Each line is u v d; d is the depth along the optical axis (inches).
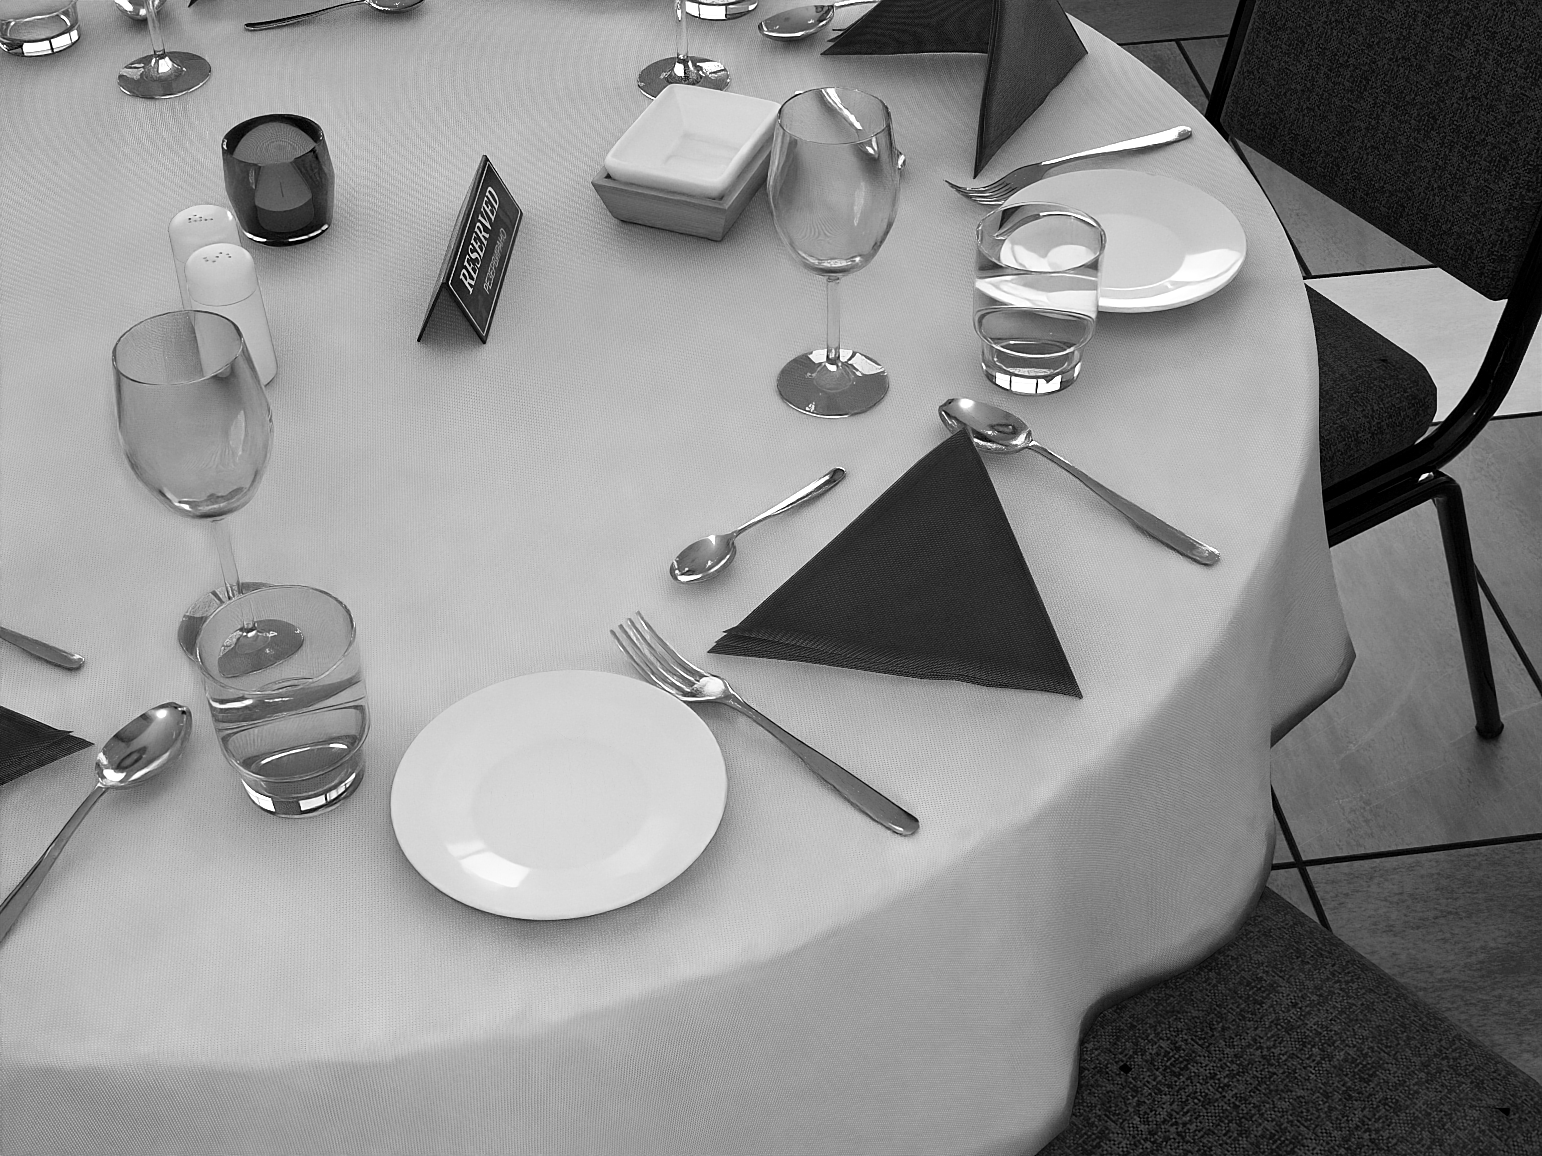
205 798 44.04
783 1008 42.24
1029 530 49.64
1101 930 48.58
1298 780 84.11
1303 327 55.19
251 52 66.53
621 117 63.33
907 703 45.65
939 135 62.29
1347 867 80.89
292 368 54.65
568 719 44.91
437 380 54.18
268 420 43.93
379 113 63.73
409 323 55.98
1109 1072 51.79
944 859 42.60
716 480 51.14
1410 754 85.01
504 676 46.46
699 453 51.89
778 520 50.04
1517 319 71.82
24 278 57.79
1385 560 93.31
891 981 43.34
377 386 54.04
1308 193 114.50
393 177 61.15
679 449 52.01
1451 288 107.96
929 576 45.20
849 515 50.13
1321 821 82.56
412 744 44.01
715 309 56.20
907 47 65.47
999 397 53.28
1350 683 87.92
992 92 60.68
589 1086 41.27
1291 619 54.48
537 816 43.15
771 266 57.59
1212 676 47.35
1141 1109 51.04
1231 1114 50.90
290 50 66.58
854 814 43.42
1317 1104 51.08
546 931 41.39
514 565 49.06
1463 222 72.01
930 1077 45.34
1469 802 83.13
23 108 64.30
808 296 56.56
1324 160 76.28
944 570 45.11
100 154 62.32
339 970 40.77
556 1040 40.36
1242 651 48.63
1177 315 55.66
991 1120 46.53
